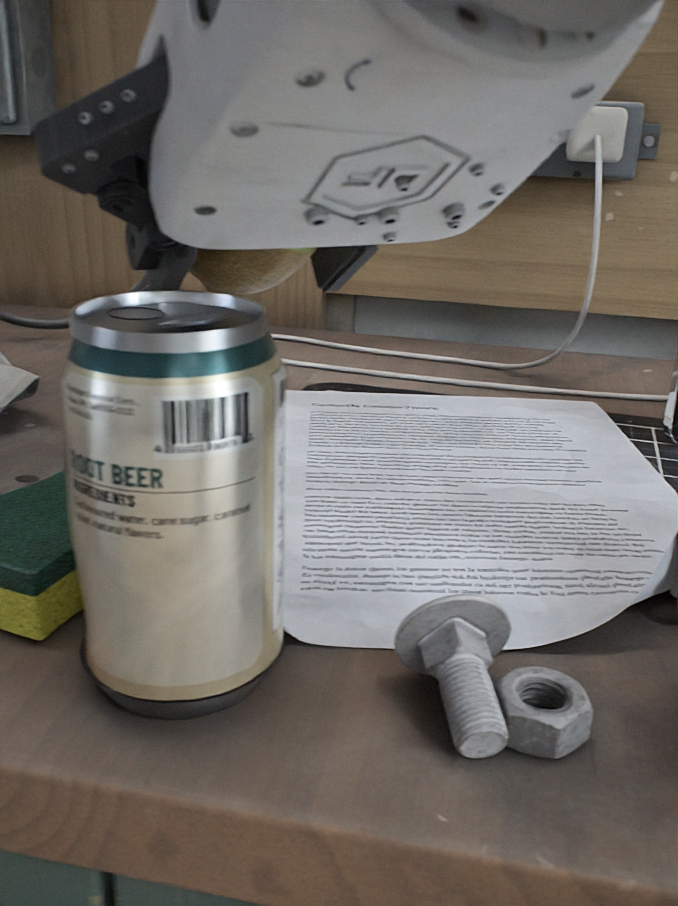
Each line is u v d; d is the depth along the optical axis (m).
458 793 0.245
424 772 0.253
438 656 0.274
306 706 0.279
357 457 0.467
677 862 0.225
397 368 0.638
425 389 0.594
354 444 0.484
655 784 0.251
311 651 0.307
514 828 0.234
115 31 0.691
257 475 0.246
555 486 0.439
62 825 0.253
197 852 0.246
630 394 0.586
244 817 0.238
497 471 0.455
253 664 0.268
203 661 0.256
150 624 0.249
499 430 0.513
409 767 0.254
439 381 0.606
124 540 0.240
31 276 0.782
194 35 0.179
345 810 0.238
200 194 0.207
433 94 0.181
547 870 0.224
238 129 0.183
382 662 0.302
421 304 0.761
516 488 0.435
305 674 0.294
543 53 0.160
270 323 0.752
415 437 0.498
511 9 0.145
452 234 0.263
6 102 0.664
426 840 0.230
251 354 0.237
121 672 0.258
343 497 0.419
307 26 0.157
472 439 0.498
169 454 0.229
